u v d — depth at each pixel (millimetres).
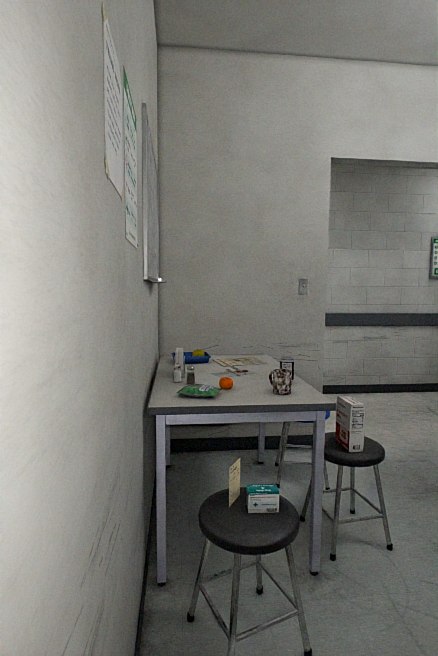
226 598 1459
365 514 2014
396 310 4333
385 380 4401
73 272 467
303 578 1564
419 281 4328
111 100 728
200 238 2629
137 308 1231
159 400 1495
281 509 1250
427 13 2176
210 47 2500
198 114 2549
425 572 1603
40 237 354
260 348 2749
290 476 2415
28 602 324
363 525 1919
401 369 4408
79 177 496
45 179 367
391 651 1251
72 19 463
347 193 4144
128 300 1001
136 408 1197
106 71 676
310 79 2603
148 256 1550
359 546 1762
